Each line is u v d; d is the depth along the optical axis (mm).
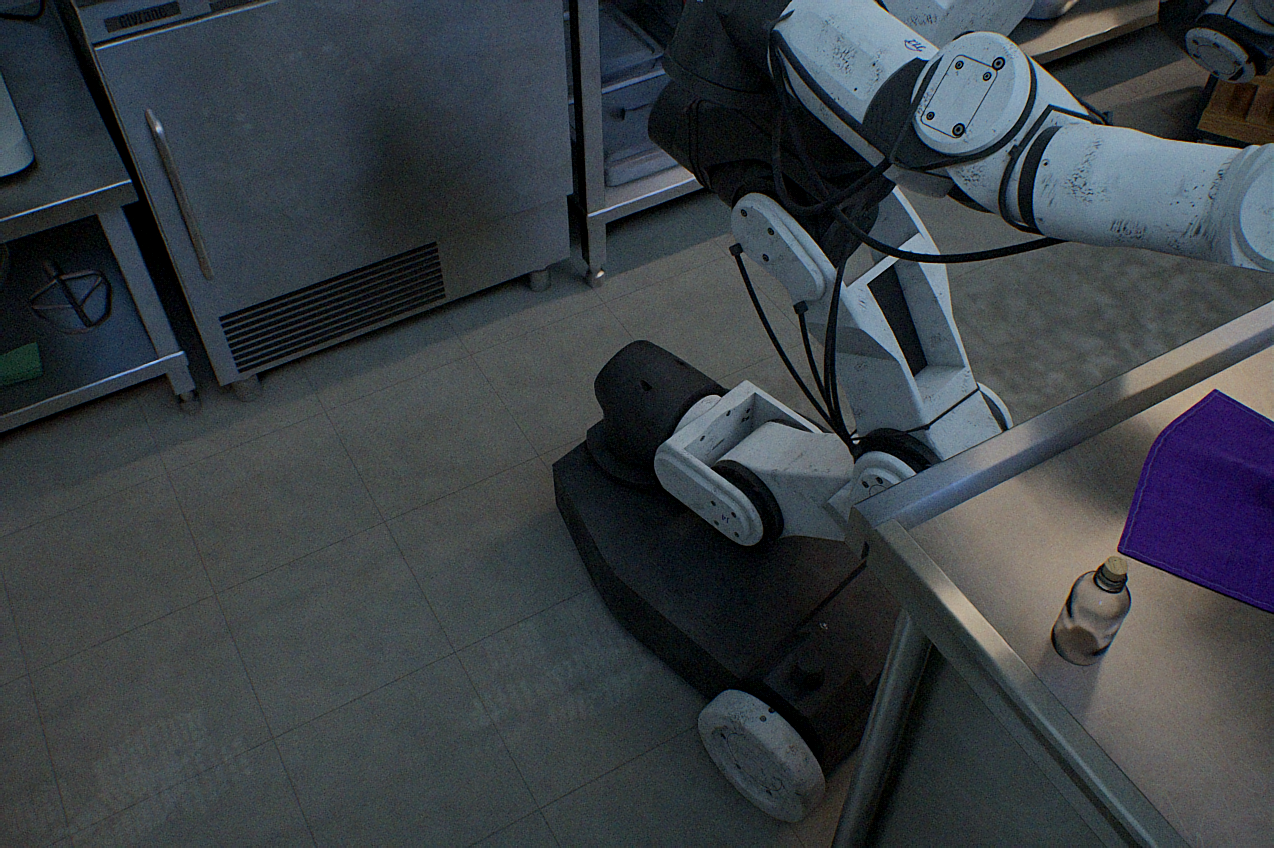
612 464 1912
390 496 2115
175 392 2191
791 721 1630
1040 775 948
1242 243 631
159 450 2191
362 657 1899
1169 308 2425
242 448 2193
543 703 1842
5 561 2028
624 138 2374
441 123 1980
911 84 781
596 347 2361
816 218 1322
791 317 2415
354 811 1729
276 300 2090
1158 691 847
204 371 2325
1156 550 927
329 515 2088
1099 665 861
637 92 2483
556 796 1742
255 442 2202
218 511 2096
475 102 1987
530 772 1767
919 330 1424
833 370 1296
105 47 1624
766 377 2303
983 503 960
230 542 2051
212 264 1936
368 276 2158
